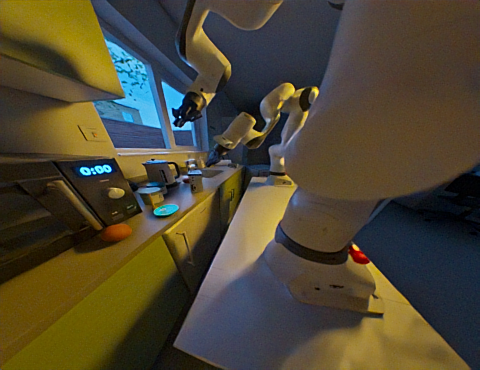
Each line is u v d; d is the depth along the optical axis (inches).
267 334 6.73
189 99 16.18
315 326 7.08
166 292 19.29
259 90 76.73
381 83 2.64
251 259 11.28
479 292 32.90
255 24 9.29
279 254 9.54
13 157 10.18
